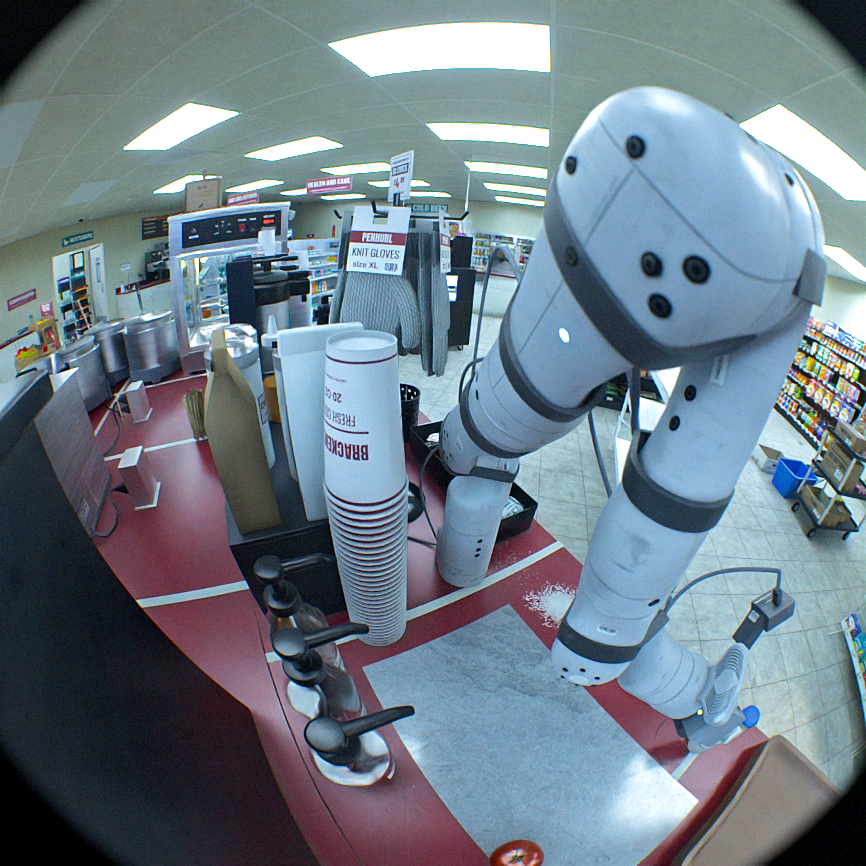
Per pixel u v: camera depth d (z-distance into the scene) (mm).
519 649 482
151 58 566
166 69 744
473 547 541
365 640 472
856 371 2143
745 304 67
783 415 3905
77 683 67
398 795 259
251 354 413
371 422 295
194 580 512
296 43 963
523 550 682
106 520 564
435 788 272
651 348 97
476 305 6662
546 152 3097
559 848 168
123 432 890
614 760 285
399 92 1838
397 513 354
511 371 198
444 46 1140
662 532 149
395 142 3281
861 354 2120
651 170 61
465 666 454
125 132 1252
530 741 336
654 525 153
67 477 449
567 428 231
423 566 634
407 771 294
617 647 195
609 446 2747
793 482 1985
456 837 202
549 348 154
